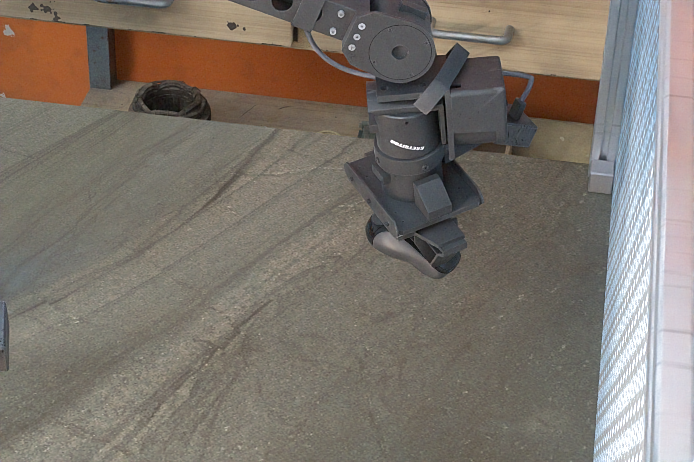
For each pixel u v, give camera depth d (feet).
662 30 2.360
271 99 10.134
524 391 5.576
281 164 6.604
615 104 6.392
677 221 1.880
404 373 5.630
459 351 5.730
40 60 10.365
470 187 5.219
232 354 5.681
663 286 1.785
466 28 7.307
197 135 6.751
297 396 5.522
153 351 5.681
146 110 9.242
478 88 4.947
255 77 10.190
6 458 5.250
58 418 5.403
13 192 6.397
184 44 10.139
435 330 5.815
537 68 7.361
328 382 5.582
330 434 5.382
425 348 5.737
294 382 5.577
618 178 6.063
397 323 5.840
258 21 7.449
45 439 5.324
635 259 4.242
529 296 5.983
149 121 6.823
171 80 9.469
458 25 7.305
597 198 6.483
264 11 4.830
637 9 6.160
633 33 6.215
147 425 5.390
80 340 5.715
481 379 5.618
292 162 6.617
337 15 4.841
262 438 5.358
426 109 4.947
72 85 10.431
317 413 5.460
